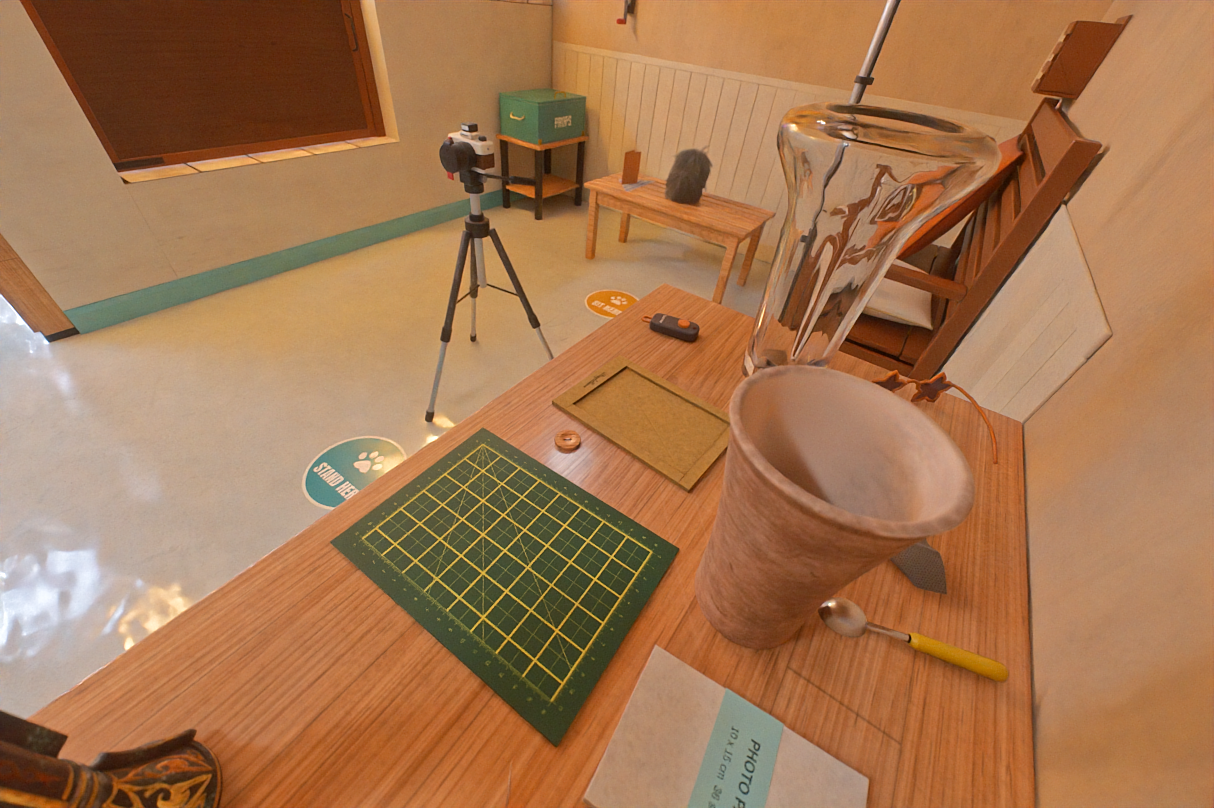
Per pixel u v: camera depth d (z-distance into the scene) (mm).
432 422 1545
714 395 570
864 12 2017
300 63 1998
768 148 2497
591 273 2486
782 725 299
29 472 1265
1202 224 447
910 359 1241
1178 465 326
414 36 2224
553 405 530
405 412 1569
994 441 526
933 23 1914
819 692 327
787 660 342
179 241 1847
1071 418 488
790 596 282
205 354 1702
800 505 218
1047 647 354
